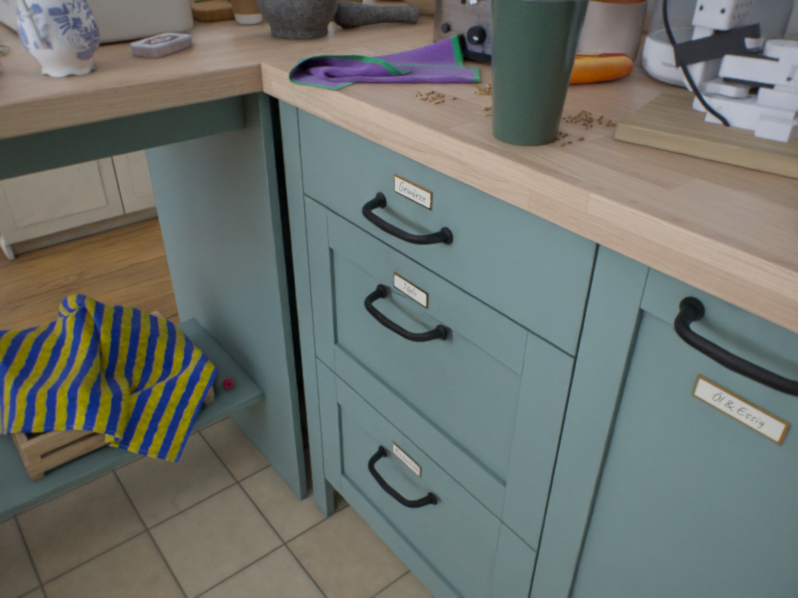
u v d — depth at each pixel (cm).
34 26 76.3
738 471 54.9
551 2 54.6
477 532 90.2
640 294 55.7
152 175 144.4
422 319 84.6
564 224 56.8
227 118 97.2
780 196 53.3
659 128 62.1
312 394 119.9
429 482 96.2
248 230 112.5
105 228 243.2
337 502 139.4
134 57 90.7
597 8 85.1
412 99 75.2
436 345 84.1
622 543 69.1
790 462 50.9
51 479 114.4
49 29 77.6
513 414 76.3
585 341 62.5
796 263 44.1
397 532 111.5
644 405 60.5
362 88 78.8
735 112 62.3
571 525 73.5
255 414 144.0
